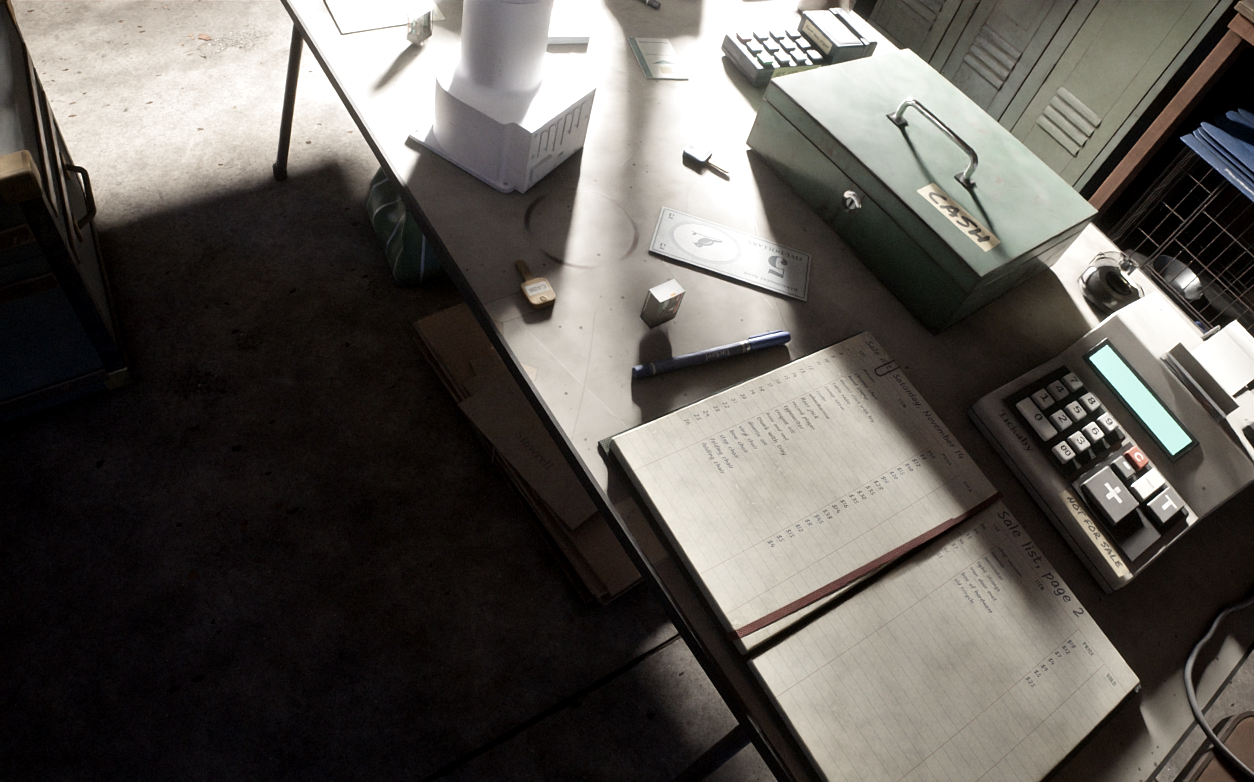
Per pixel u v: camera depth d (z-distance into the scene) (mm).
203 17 2010
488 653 1224
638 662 1264
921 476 637
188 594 1176
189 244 1563
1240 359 707
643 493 585
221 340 1449
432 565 1288
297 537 1267
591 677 1233
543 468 1333
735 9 1050
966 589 587
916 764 502
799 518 593
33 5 1924
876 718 516
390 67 835
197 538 1229
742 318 718
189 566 1201
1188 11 1694
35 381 1225
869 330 741
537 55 698
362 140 1832
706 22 1013
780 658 530
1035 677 554
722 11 1040
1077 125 2036
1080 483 641
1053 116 2087
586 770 1149
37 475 1227
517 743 1153
